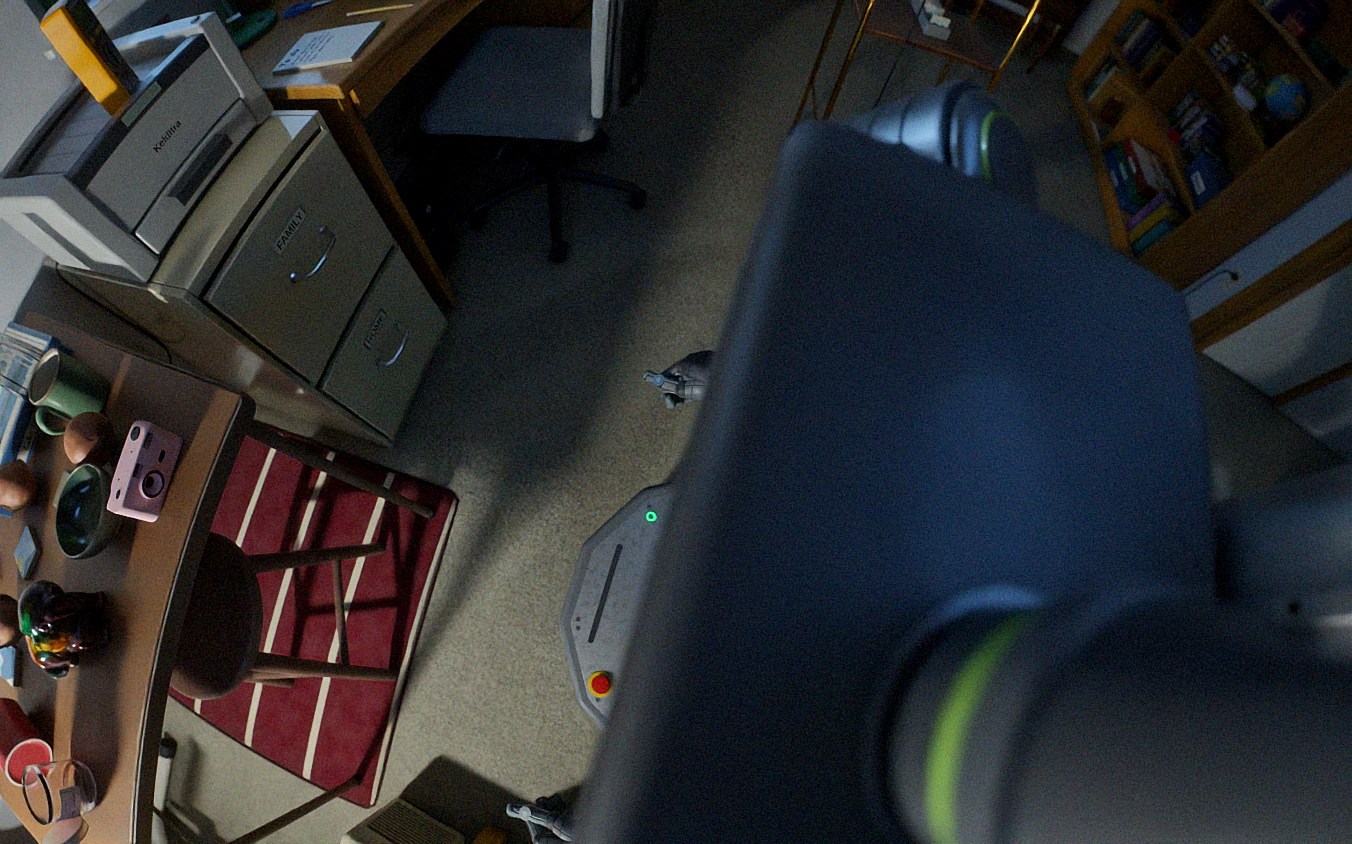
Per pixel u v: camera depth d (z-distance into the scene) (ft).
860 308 0.406
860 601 0.338
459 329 4.165
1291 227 3.336
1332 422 4.991
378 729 3.155
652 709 0.308
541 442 3.967
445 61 4.490
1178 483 0.403
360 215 2.523
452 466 3.827
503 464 3.882
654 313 4.407
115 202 1.208
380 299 3.013
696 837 0.281
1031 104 6.463
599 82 2.754
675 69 5.507
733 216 4.832
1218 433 4.989
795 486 0.356
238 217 1.716
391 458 3.780
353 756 3.056
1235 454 4.948
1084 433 0.402
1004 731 0.192
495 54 3.283
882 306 0.410
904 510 0.360
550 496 3.856
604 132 4.820
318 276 2.357
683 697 0.308
